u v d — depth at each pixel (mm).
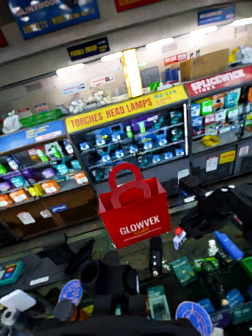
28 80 6867
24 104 7476
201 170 1899
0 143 1425
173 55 7391
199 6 6334
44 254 499
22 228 1930
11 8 5680
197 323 348
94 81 7427
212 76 1446
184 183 357
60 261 553
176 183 1893
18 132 1438
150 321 124
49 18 6046
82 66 7032
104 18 6356
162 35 6938
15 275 550
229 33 7265
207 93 1416
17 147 1405
